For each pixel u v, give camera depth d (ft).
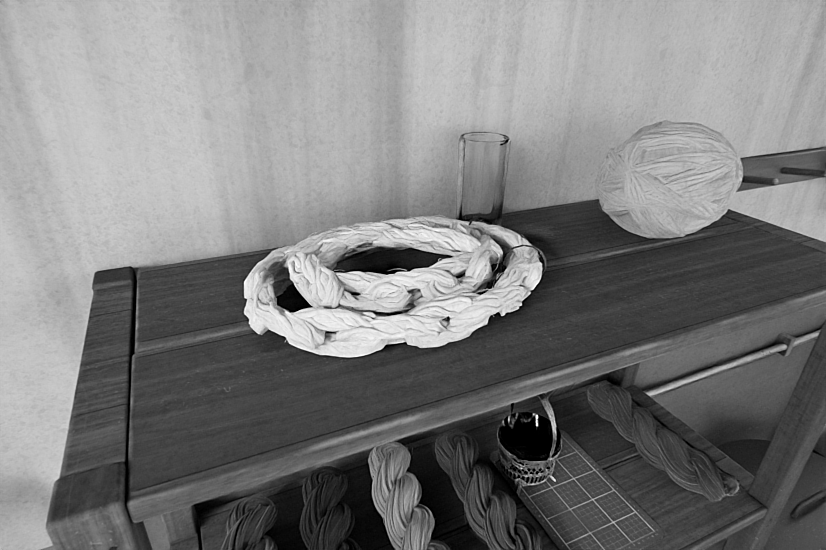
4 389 2.207
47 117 1.871
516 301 1.832
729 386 5.002
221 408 1.422
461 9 2.338
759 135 3.591
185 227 2.237
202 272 2.157
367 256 2.329
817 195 4.222
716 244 2.528
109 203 2.074
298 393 1.484
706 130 2.360
